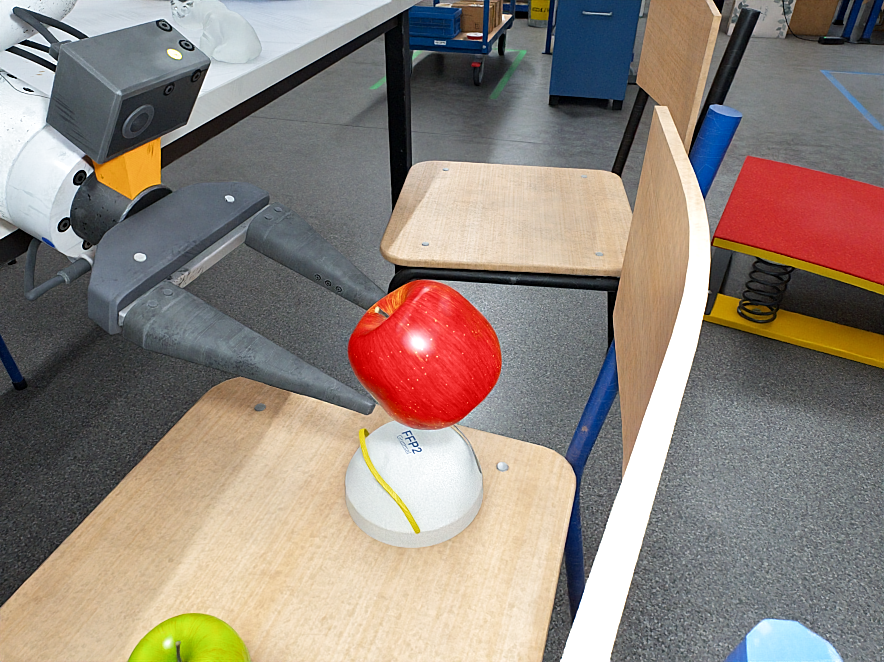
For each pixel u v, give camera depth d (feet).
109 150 0.984
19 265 5.829
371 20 3.144
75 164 1.074
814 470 3.916
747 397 4.461
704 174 1.343
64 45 0.891
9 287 5.520
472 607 1.571
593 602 0.427
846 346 4.849
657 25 3.303
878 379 4.640
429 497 1.673
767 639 0.388
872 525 3.586
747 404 4.402
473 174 3.857
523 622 1.541
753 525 3.576
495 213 3.414
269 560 1.672
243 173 7.681
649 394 1.007
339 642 1.496
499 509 1.816
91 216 1.112
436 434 1.796
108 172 1.091
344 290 1.262
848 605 3.187
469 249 3.080
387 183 7.484
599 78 9.735
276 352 1.056
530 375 4.630
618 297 1.619
